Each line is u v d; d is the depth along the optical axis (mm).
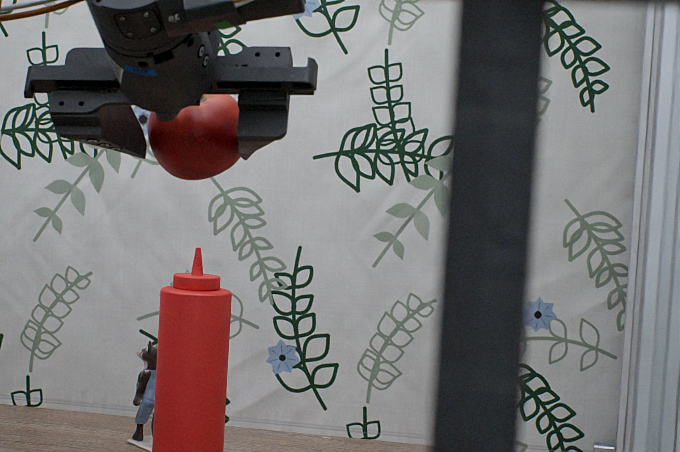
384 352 1410
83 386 1465
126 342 1455
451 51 1384
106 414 1461
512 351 239
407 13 1389
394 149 1398
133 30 798
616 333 1370
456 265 240
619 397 1354
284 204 1420
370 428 1416
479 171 236
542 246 1378
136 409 1457
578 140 1367
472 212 237
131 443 1340
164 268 1444
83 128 900
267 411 1433
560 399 1383
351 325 1414
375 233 1405
